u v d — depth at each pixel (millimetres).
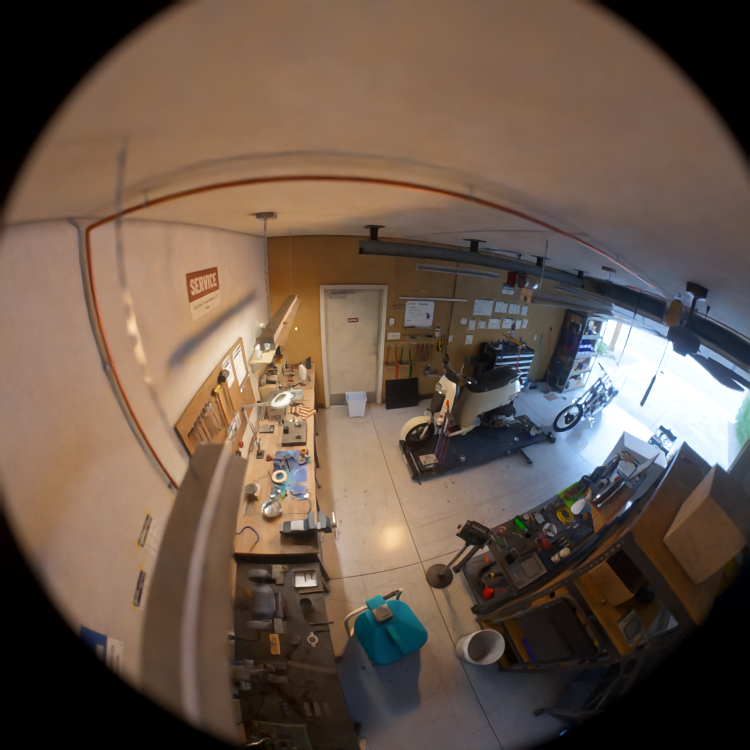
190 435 941
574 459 2915
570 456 2986
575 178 294
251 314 2249
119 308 498
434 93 174
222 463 455
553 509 1453
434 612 1313
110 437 418
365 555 1844
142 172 223
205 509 328
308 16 50
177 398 896
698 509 224
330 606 1329
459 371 4393
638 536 390
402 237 2885
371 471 2860
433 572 1666
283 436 2033
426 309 3672
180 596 161
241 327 1944
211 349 1331
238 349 1799
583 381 5388
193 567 219
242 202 718
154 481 600
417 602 1412
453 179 508
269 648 576
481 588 1365
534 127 192
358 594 1468
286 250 2804
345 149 366
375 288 3330
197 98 114
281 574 947
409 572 1694
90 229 268
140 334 633
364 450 3189
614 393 3798
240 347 1851
